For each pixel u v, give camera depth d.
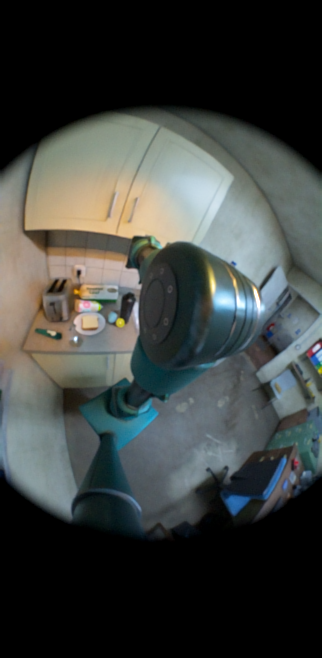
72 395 0.970
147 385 0.142
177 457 0.832
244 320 0.072
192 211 0.458
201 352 0.063
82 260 0.709
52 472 0.213
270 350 3.631
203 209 0.455
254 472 0.358
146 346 0.110
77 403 0.938
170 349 0.074
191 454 0.880
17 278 0.322
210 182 0.334
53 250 0.560
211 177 0.311
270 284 1.442
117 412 0.328
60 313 0.563
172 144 0.165
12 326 0.322
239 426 1.256
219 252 1.004
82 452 0.603
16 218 0.171
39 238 0.408
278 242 1.012
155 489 0.502
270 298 1.794
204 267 0.054
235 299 0.065
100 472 0.054
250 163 0.262
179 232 0.538
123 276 0.928
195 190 0.368
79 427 0.774
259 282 1.552
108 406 0.487
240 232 0.863
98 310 0.772
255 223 0.791
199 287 0.054
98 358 0.683
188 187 0.354
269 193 0.458
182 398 1.421
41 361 0.528
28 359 0.446
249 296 0.074
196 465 0.776
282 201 0.431
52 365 0.591
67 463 0.423
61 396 0.865
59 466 0.311
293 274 1.515
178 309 0.068
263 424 1.323
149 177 0.291
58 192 0.212
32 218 0.230
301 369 1.317
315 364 0.992
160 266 0.086
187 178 0.315
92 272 0.807
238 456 0.875
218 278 0.056
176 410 1.275
